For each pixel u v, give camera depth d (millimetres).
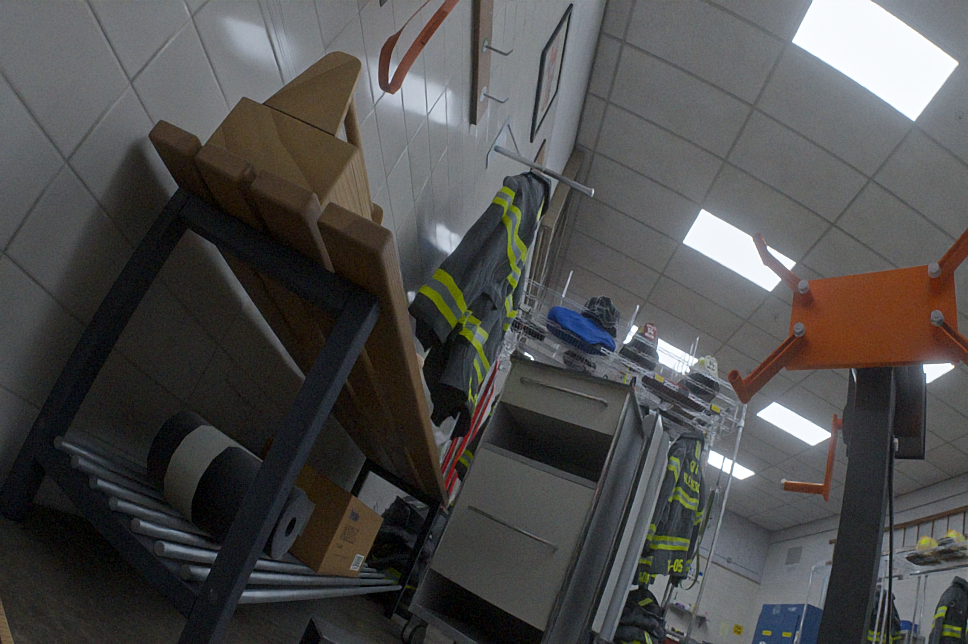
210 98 599
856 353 688
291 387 1144
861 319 707
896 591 5881
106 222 503
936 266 600
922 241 3532
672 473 2859
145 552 405
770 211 4321
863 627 535
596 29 3648
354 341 502
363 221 461
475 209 2203
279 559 799
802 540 9143
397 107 1147
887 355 643
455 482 5786
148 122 514
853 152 3392
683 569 2876
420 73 1189
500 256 1604
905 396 737
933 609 4999
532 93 2414
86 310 511
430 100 1310
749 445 7941
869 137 3215
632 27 3676
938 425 5016
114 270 539
